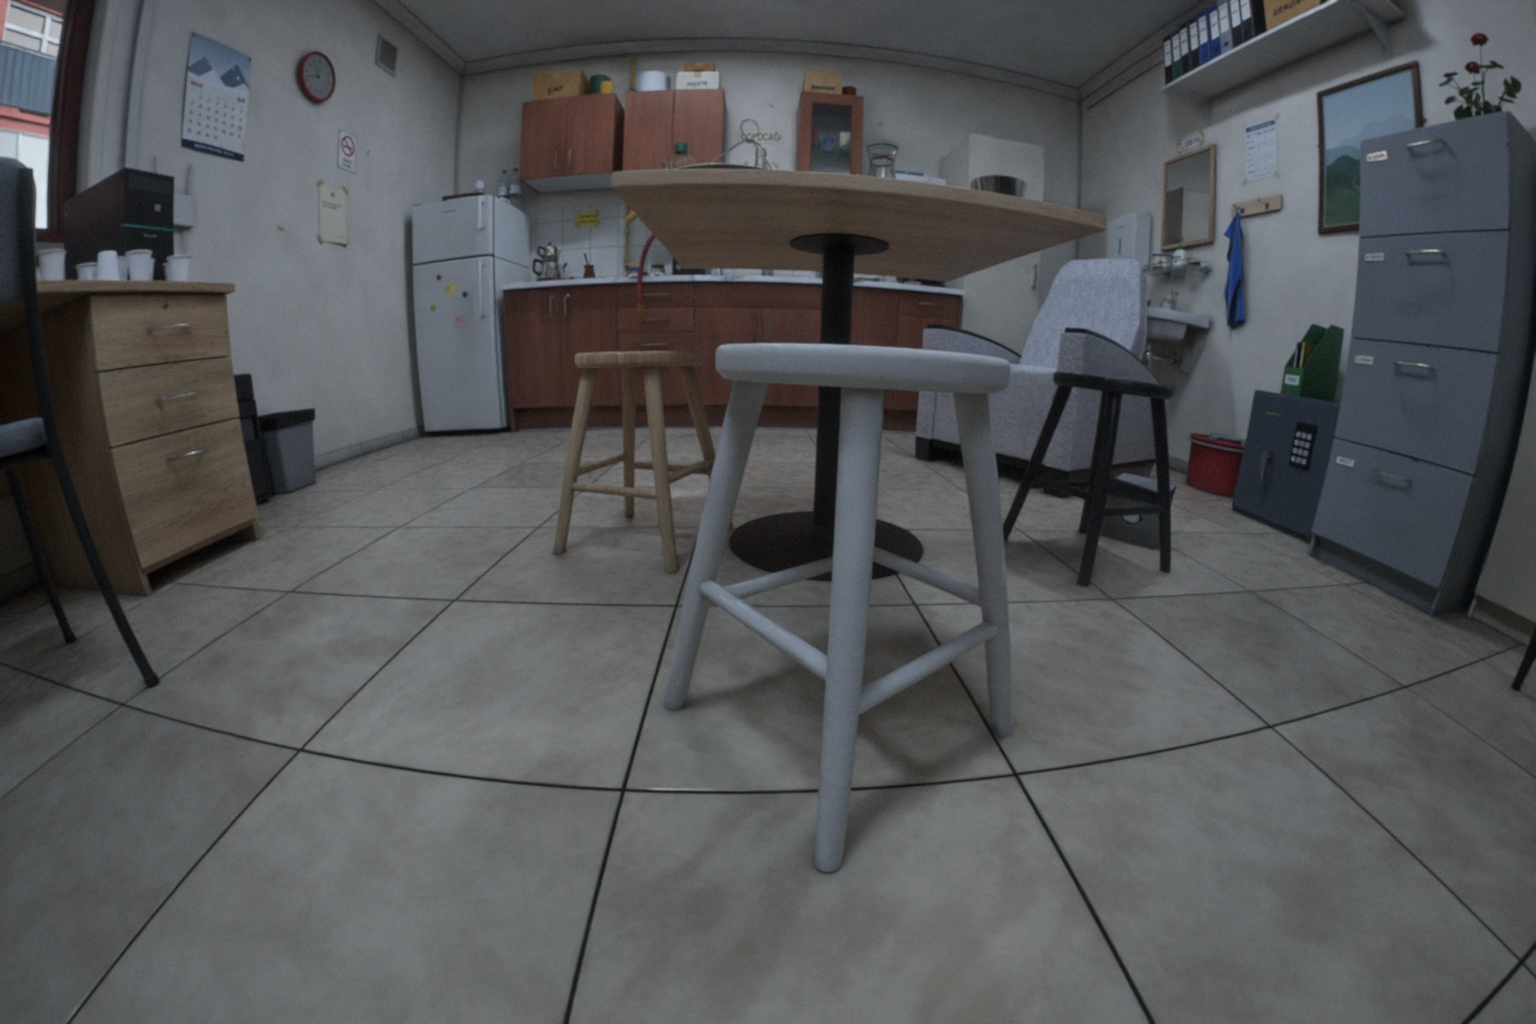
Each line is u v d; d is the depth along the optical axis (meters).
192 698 0.526
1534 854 0.252
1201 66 1.647
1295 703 0.631
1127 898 0.386
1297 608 0.949
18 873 0.183
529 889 0.395
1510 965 0.172
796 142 3.055
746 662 0.783
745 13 2.456
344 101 1.745
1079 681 0.735
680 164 2.811
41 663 0.470
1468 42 0.596
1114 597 1.020
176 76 0.848
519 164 2.966
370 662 0.696
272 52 1.217
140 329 0.693
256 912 0.292
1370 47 0.961
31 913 0.164
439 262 2.589
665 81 2.691
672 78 2.859
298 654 0.685
